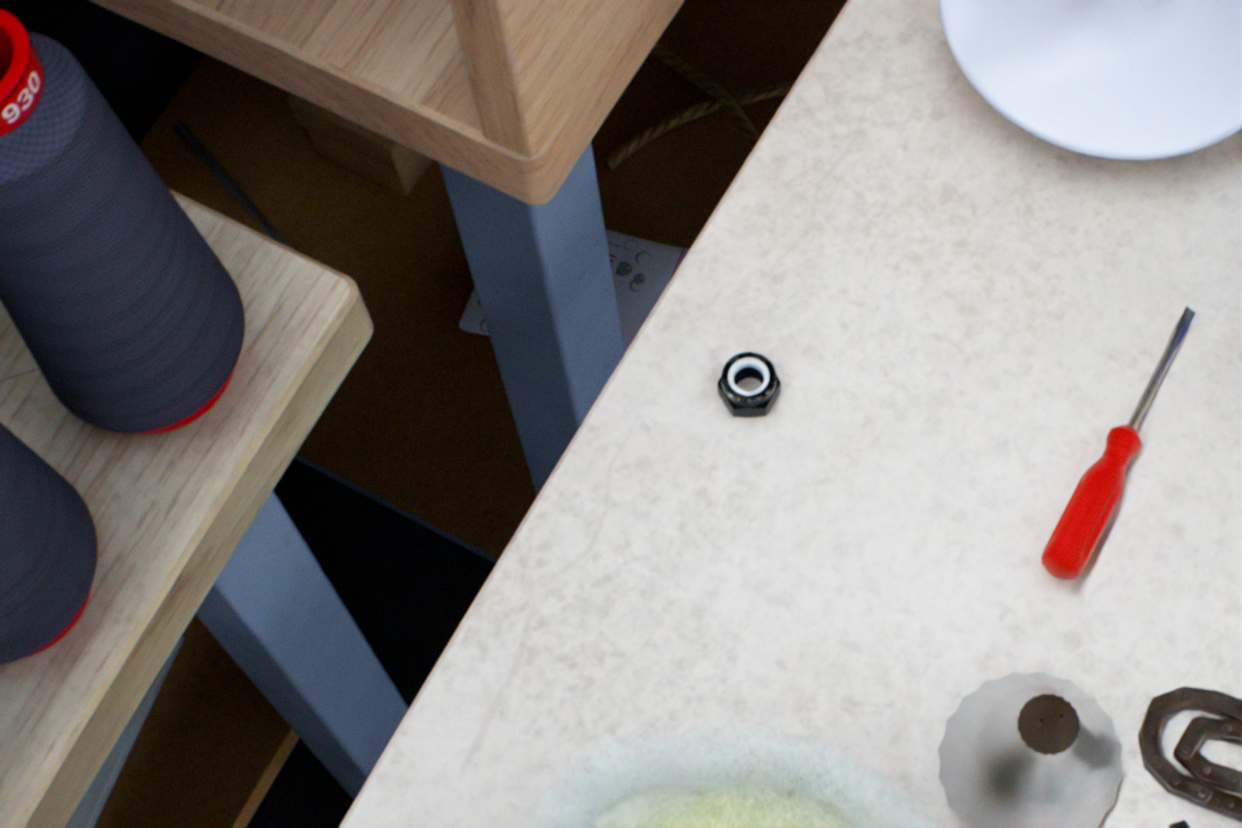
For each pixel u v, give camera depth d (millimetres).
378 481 1201
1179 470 608
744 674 591
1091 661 593
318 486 1413
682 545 601
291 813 1356
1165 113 612
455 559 1401
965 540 602
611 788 500
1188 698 584
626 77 621
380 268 1236
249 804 1003
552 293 791
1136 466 608
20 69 452
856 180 631
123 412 578
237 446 608
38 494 539
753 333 618
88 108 476
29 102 461
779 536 602
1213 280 624
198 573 612
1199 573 600
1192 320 620
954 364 616
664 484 606
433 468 1204
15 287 514
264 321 618
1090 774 560
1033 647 594
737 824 492
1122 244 626
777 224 627
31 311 526
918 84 640
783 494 605
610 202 1248
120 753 997
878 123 636
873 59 642
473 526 1195
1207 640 595
